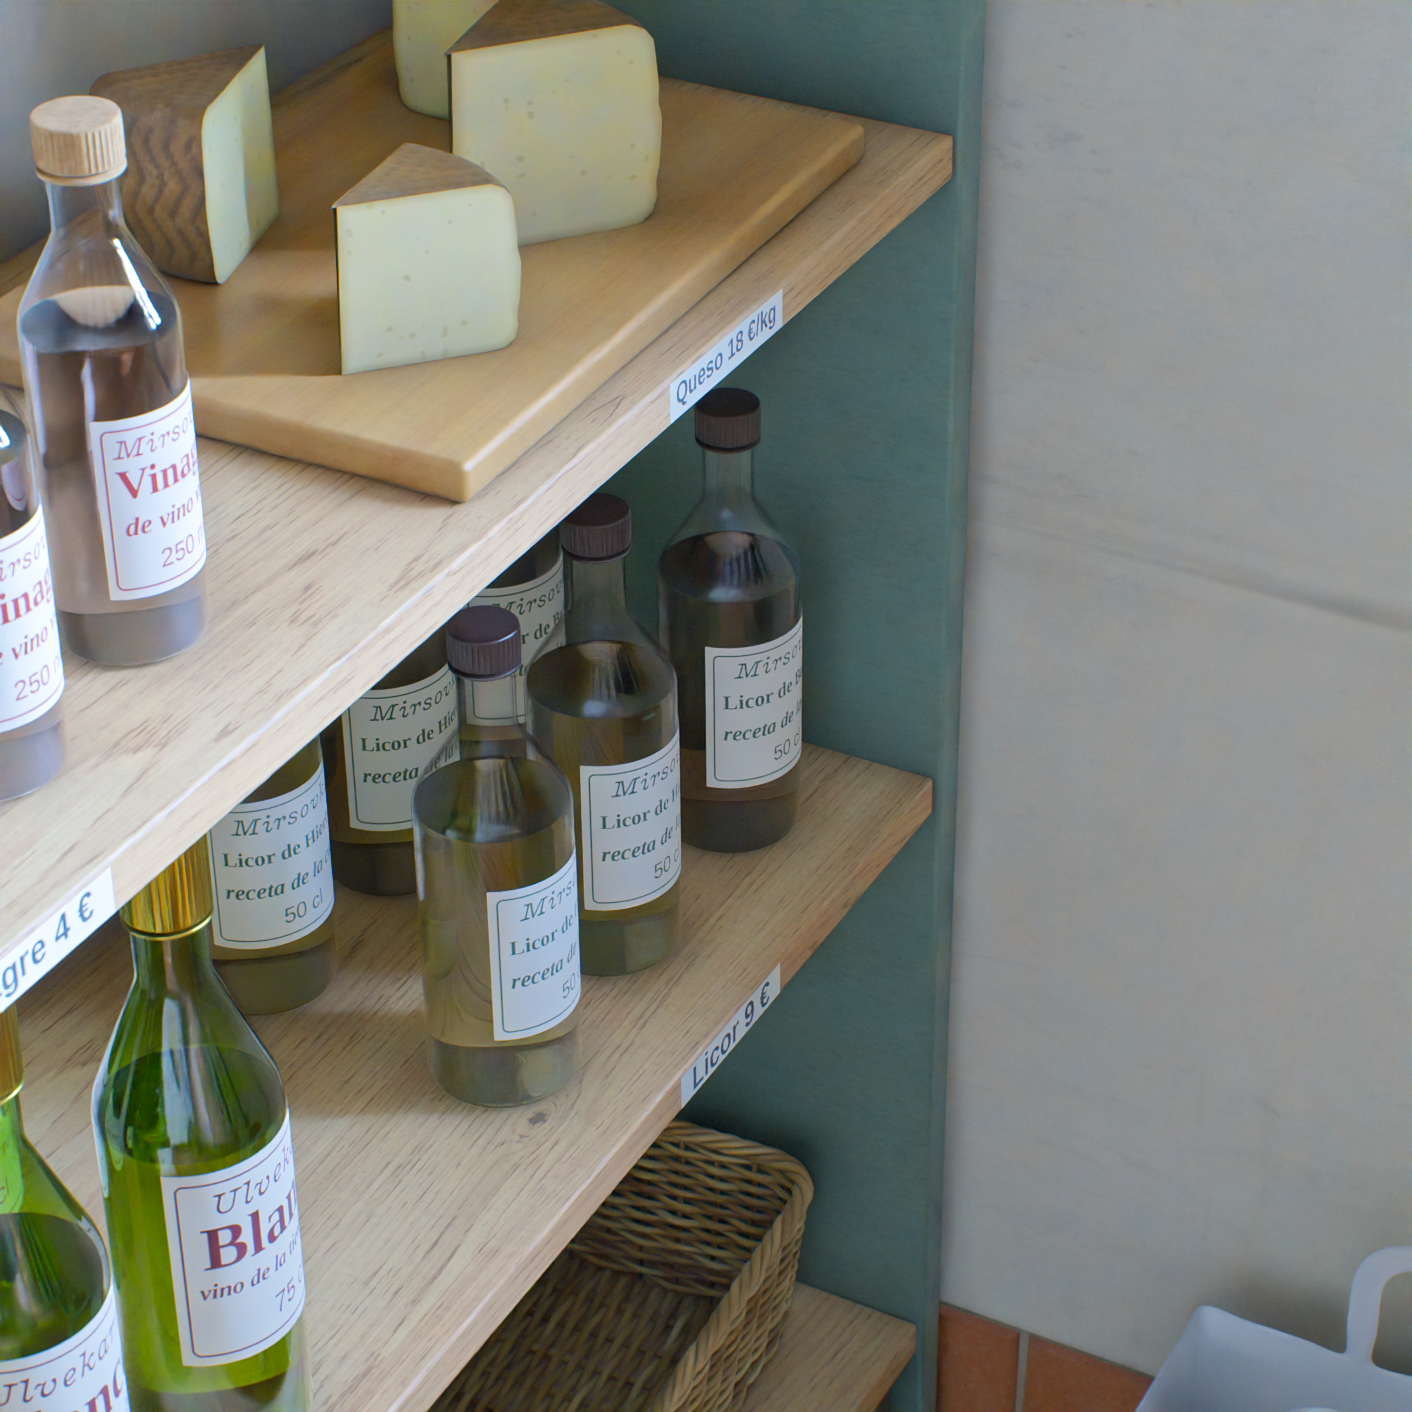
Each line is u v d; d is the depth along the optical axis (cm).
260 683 122.7
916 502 173.4
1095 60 162.7
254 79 146.4
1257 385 166.9
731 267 149.4
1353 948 180.4
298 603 127.2
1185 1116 191.5
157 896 127.0
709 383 145.1
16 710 114.7
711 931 170.4
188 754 118.9
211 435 137.5
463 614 149.6
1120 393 170.9
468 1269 150.1
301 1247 151.4
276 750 121.4
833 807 179.3
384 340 138.3
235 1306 135.5
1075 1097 194.8
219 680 122.9
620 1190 202.6
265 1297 136.2
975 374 174.5
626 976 167.4
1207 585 173.8
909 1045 191.6
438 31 157.5
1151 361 169.1
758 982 167.0
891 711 180.7
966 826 189.0
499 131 145.3
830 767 182.4
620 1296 202.9
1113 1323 201.5
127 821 115.6
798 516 177.5
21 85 149.8
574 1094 159.9
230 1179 132.2
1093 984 190.1
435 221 136.3
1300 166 160.3
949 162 162.4
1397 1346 192.0
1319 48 157.0
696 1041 163.1
